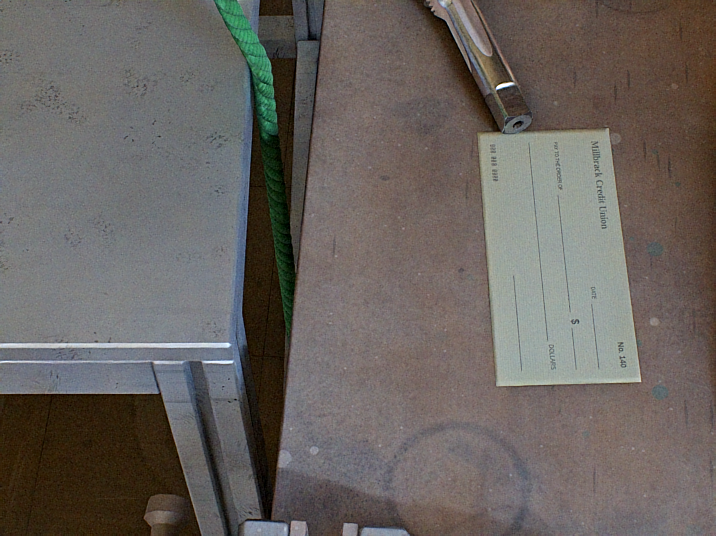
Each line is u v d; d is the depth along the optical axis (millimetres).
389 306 782
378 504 727
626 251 795
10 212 779
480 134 836
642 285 785
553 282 787
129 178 788
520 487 729
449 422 748
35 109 812
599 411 749
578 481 730
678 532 715
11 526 1651
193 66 824
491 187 818
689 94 847
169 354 744
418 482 732
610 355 764
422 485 731
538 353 766
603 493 727
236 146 796
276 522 588
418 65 862
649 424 744
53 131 805
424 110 846
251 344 1758
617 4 881
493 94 829
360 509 726
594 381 757
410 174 824
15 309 749
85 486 1673
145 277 757
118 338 739
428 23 878
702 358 762
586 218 806
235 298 756
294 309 783
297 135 1737
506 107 823
